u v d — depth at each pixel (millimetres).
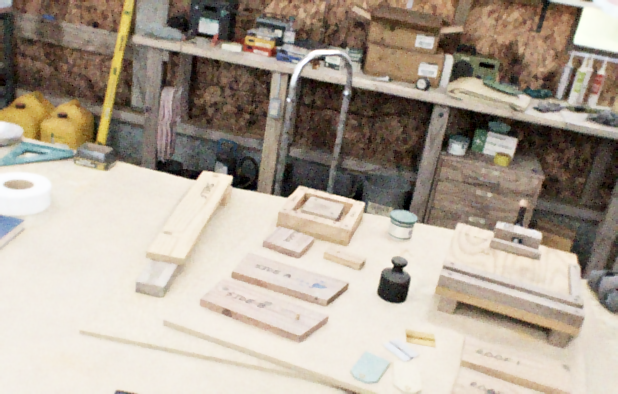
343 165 4513
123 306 1419
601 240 3882
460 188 3876
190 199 1814
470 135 4376
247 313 1408
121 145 4694
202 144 4588
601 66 4085
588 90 4149
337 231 1788
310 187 4445
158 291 1463
